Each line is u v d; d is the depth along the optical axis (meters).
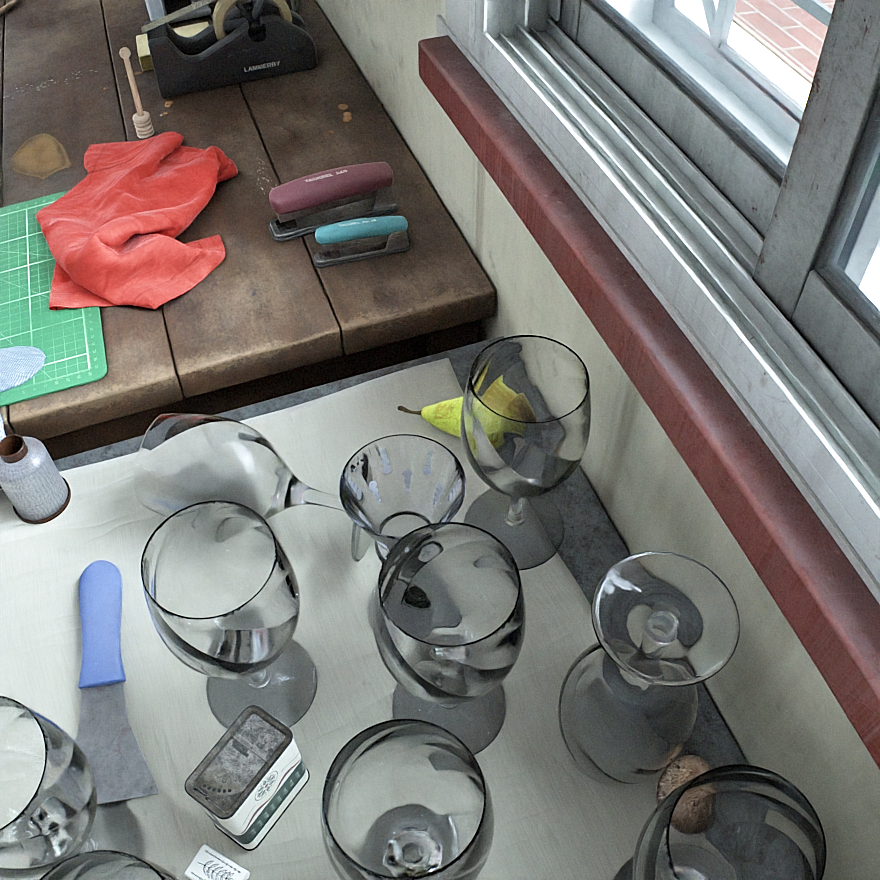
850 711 0.395
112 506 0.717
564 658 0.633
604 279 0.540
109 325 0.795
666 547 0.625
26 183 0.941
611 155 0.579
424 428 0.767
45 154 0.976
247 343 0.778
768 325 0.486
